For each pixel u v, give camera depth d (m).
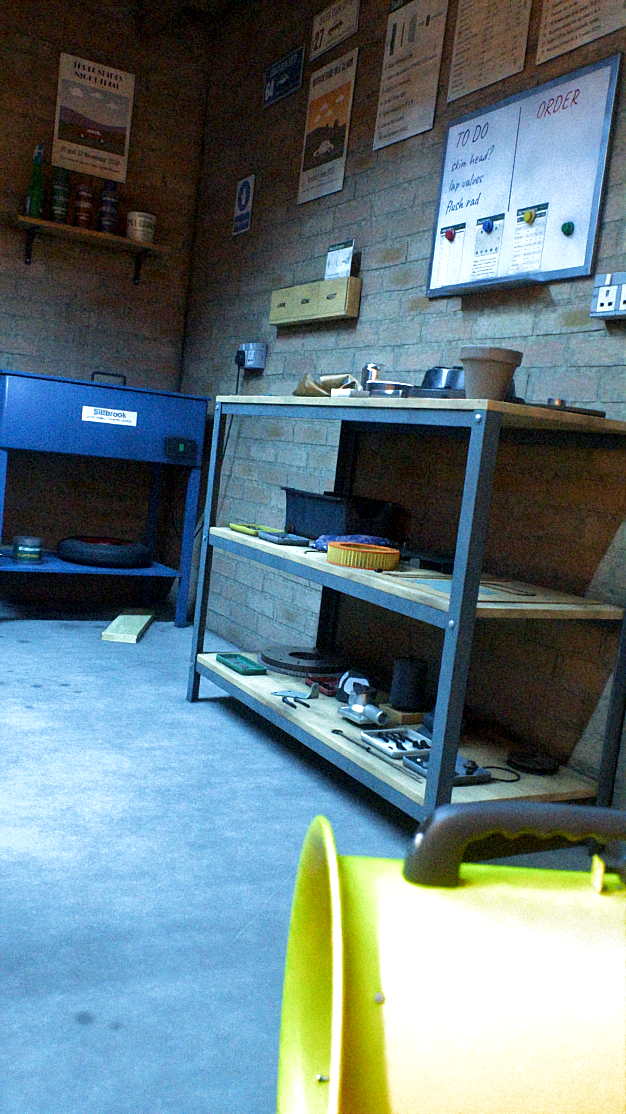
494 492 2.291
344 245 2.879
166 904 1.531
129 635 3.373
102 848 1.708
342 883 0.788
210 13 3.930
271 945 1.442
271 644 3.268
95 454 3.459
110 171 3.837
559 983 0.738
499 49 2.336
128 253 3.928
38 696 2.598
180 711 2.607
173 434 3.590
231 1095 1.102
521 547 2.199
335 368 2.969
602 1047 0.715
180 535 4.033
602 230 2.026
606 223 2.017
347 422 2.846
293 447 3.190
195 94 3.963
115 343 3.957
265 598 3.318
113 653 3.188
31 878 1.567
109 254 3.892
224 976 1.344
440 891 0.801
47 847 1.687
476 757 2.024
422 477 2.547
